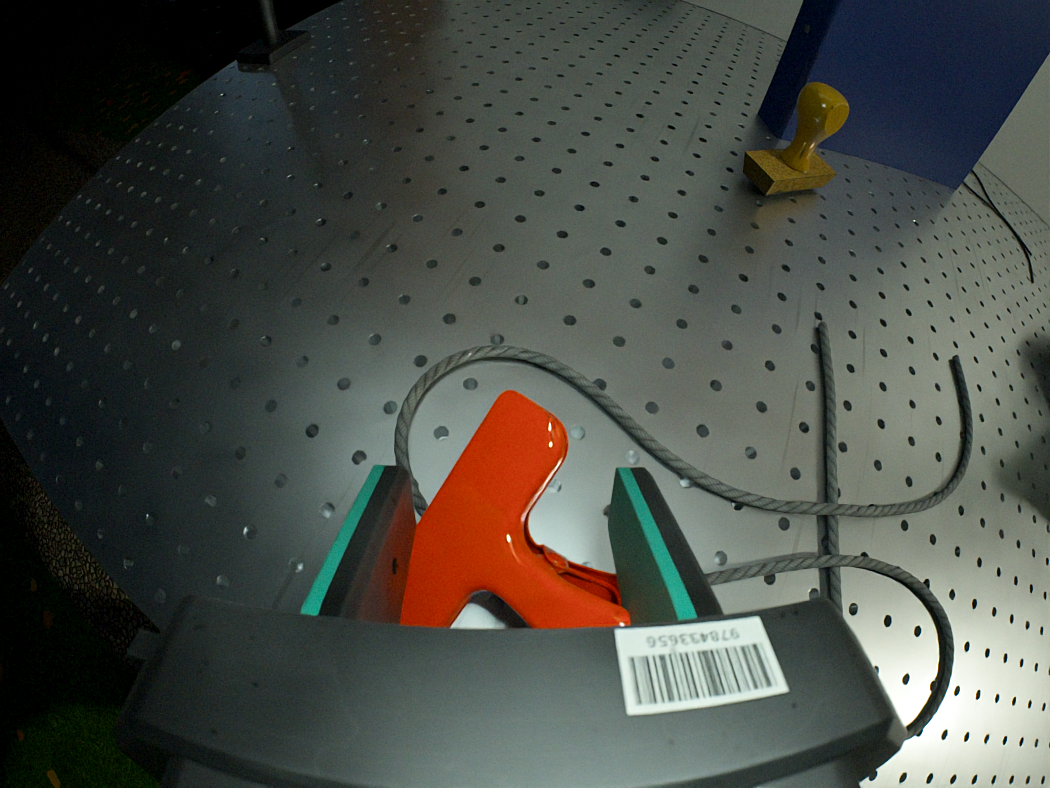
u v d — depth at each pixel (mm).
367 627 53
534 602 106
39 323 204
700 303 242
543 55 362
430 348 217
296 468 186
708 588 75
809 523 192
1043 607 168
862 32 232
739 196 289
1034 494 206
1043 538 191
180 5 2493
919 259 291
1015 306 293
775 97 322
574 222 261
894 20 214
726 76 384
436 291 232
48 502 756
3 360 188
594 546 183
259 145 284
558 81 339
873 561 177
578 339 225
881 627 170
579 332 227
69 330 204
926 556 186
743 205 285
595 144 299
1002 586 176
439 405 205
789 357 232
